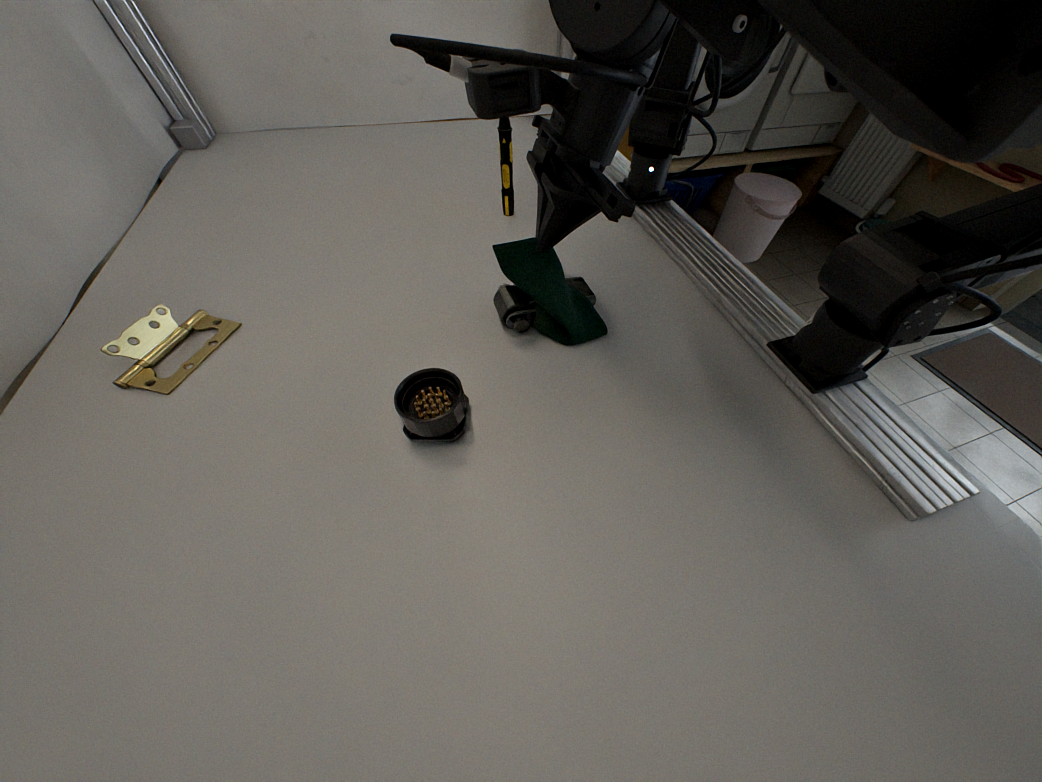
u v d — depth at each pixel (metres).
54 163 0.418
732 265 0.474
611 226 0.560
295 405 0.334
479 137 0.761
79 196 0.440
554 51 0.786
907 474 0.297
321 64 0.686
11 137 0.380
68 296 0.400
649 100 0.456
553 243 0.351
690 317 0.436
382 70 0.718
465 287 0.452
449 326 0.408
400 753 0.199
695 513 0.289
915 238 0.276
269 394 0.340
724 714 0.215
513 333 0.405
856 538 0.283
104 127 0.505
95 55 0.523
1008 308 1.684
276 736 0.201
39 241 0.387
